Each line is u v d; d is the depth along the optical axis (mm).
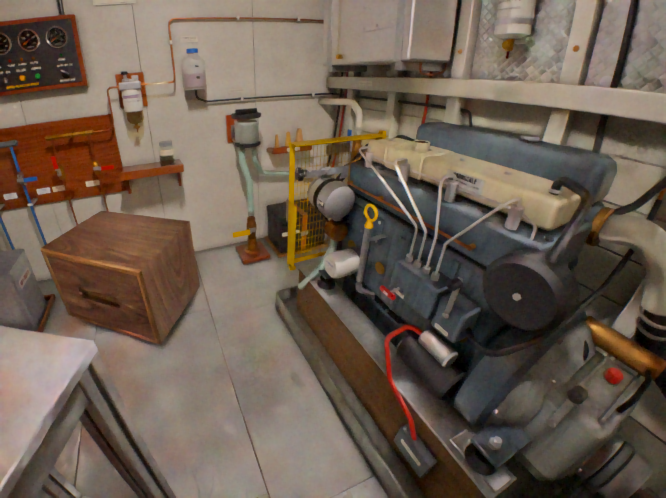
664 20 441
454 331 590
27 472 188
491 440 492
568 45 627
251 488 728
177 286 1288
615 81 557
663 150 499
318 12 1554
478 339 594
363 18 1073
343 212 951
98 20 1265
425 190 723
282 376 1069
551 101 682
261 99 1661
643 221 460
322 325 1117
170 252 1208
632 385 406
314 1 1523
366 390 868
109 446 337
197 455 818
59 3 1156
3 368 254
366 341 872
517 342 512
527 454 491
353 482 719
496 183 573
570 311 389
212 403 981
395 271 743
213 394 1013
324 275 1075
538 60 736
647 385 363
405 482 675
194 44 1439
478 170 629
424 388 705
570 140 700
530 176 578
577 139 683
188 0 1347
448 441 574
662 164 504
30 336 294
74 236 1266
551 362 469
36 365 260
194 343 1237
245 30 1484
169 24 1346
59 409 230
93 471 765
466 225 603
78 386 262
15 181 1409
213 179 1767
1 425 202
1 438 192
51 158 1317
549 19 679
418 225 741
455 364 623
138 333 1196
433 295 628
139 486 405
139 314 1130
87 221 1405
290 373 1079
